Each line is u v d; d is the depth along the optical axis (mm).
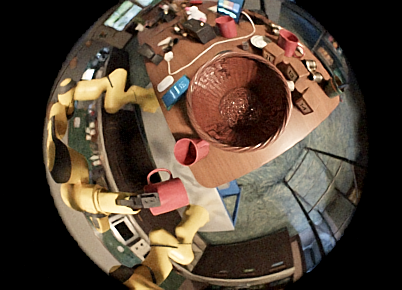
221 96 333
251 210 1183
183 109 404
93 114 1001
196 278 609
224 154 361
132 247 552
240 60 210
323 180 747
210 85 279
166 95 416
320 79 164
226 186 962
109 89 315
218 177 374
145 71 1741
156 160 707
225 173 364
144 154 1552
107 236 521
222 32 278
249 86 289
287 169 1001
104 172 917
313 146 840
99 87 263
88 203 91
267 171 1099
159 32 450
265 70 192
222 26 237
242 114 313
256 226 1154
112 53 1327
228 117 330
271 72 182
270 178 1087
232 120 327
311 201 817
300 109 245
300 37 560
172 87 402
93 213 90
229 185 1054
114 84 323
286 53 215
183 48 388
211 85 280
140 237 821
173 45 409
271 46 197
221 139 252
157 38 461
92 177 676
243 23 262
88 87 206
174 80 413
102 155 875
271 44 195
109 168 871
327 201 647
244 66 224
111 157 989
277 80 181
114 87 328
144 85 1742
